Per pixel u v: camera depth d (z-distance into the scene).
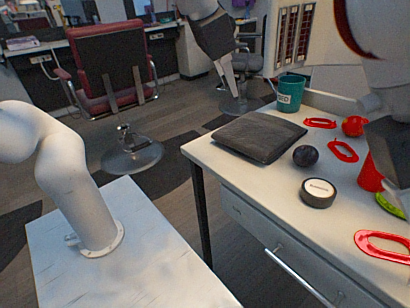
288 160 0.596
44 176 0.445
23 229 1.490
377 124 0.245
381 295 0.339
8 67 2.502
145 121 2.657
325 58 0.737
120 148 2.150
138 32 1.372
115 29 1.291
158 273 0.560
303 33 0.684
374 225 0.420
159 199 1.622
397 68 0.192
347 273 0.374
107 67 1.369
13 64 2.370
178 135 2.313
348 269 0.368
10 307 1.113
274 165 0.584
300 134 0.666
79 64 1.282
